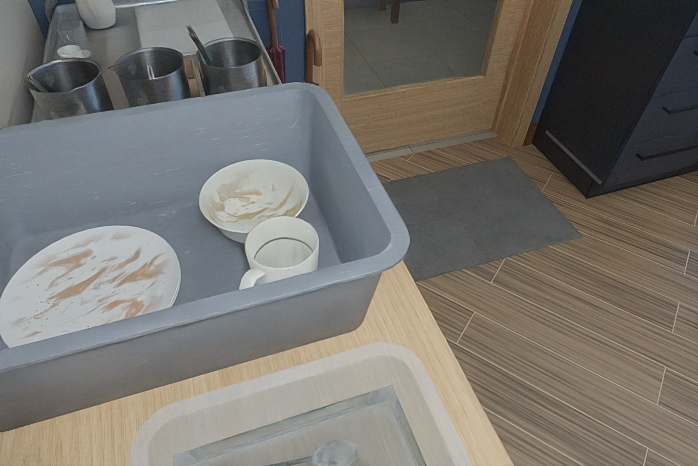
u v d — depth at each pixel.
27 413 0.481
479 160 2.279
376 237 0.526
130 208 0.706
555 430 1.409
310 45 1.303
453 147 2.345
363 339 0.584
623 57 1.762
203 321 0.453
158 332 0.442
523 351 1.585
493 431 0.511
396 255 0.467
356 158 0.570
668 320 1.679
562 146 2.172
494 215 2.018
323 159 0.672
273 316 0.490
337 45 1.853
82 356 0.432
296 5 1.537
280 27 1.563
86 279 0.616
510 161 2.266
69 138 0.617
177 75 0.835
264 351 0.548
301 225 0.572
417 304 0.621
